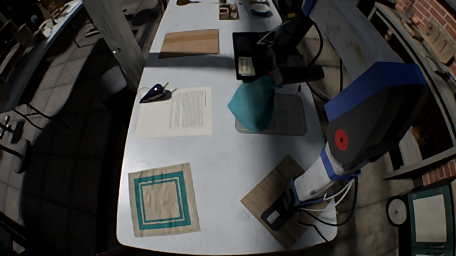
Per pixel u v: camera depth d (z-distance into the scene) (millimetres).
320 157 266
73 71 1901
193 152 582
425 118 960
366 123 136
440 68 609
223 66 742
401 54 1170
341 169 200
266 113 622
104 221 1113
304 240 438
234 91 681
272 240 448
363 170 1192
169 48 810
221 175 545
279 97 658
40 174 1273
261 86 455
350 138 163
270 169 545
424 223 561
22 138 1481
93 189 1226
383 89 109
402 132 141
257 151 574
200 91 687
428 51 687
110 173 1290
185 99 674
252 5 933
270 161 557
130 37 684
